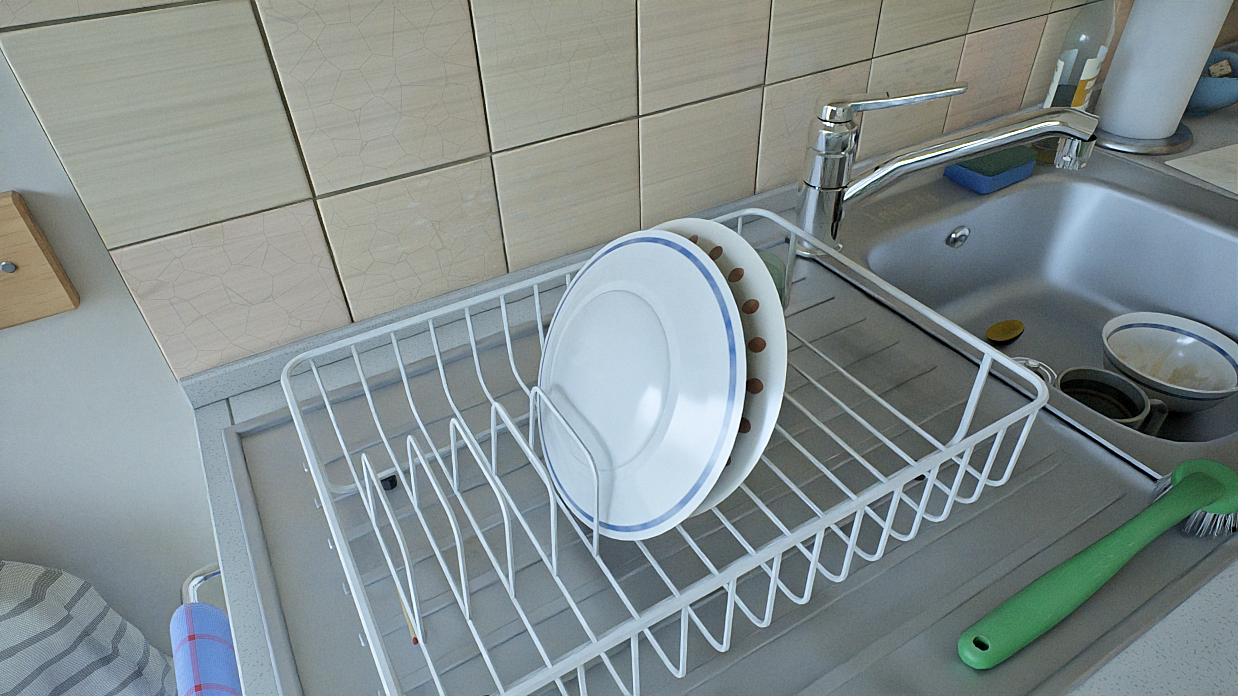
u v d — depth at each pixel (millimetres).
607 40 655
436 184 644
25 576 592
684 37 692
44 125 484
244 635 464
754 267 442
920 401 616
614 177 736
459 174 650
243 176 562
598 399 470
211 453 590
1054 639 448
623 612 471
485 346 687
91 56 478
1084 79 880
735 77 746
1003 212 921
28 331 548
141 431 632
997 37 918
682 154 764
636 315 453
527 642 457
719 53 722
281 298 627
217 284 594
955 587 478
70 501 633
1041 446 572
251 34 516
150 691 666
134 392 612
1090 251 949
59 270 524
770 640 451
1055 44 985
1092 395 750
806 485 549
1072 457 562
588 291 503
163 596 733
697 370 421
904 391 626
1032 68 989
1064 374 730
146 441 639
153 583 719
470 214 676
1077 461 559
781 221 650
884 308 721
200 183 549
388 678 332
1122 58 952
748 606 472
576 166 707
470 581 490
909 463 563
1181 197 871
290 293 629
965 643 435
